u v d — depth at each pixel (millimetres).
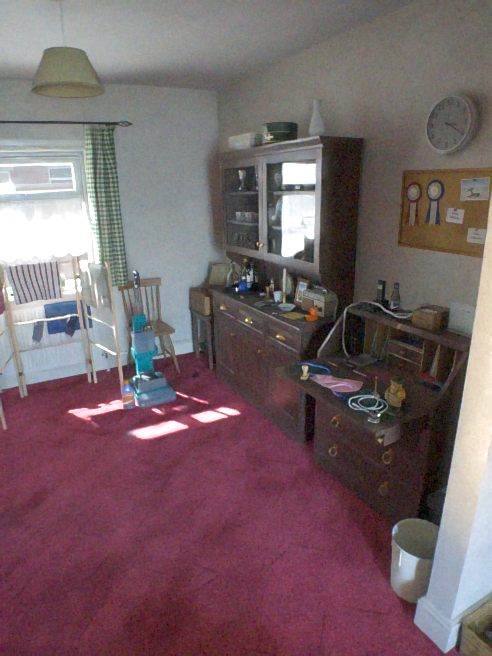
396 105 2367
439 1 2014
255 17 2354
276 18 2374
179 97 4039
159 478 2718
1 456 2960
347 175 2631
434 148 2149
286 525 2310
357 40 2521
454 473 1470
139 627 1757
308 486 2614
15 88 3411
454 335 2090
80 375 4279
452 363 2230
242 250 3576
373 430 1818
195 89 4087
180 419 3421
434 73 2121
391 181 2500
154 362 4566
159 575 2013
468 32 1922
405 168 2395
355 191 2692
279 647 1666
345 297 2888
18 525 2327
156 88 3922
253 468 2799
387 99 2413
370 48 2448
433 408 1912
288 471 2760
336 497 2511
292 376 2362
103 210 3826
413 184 2351
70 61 1968
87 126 3577
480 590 1632
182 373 4278
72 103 3638
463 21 1931
